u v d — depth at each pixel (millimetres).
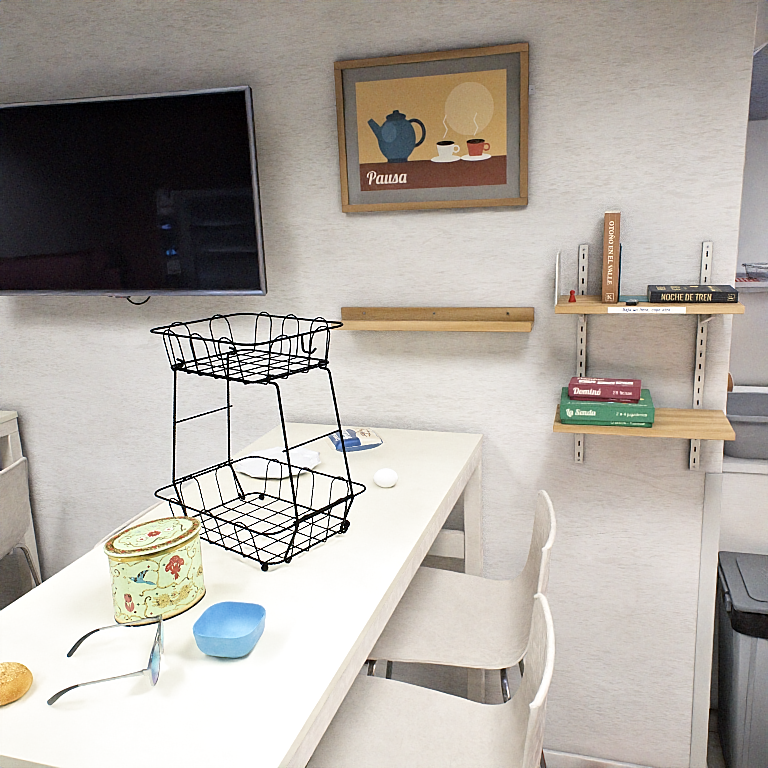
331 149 2106
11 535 2406
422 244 2100
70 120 2181
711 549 2082
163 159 2133
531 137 1959
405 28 1979
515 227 2022
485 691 2380
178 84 2181
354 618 1235
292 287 2234
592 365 2053
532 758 1228
